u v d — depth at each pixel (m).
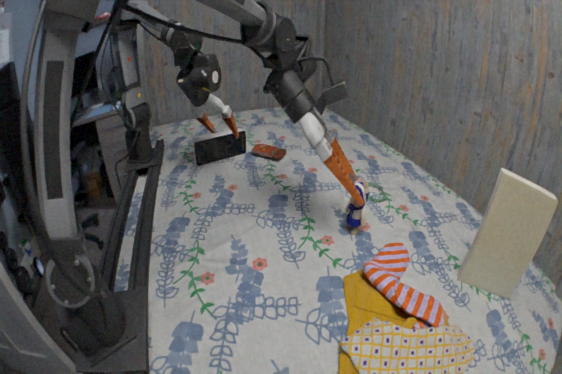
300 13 1.090
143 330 0.249
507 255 0.275
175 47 0.459
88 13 0.120
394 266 0.396
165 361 0.250
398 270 0.388
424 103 0.677
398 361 0.243
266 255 0.433
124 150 1.555
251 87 1.158
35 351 0.409
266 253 0.437
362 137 0.935
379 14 0.771
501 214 0.271
